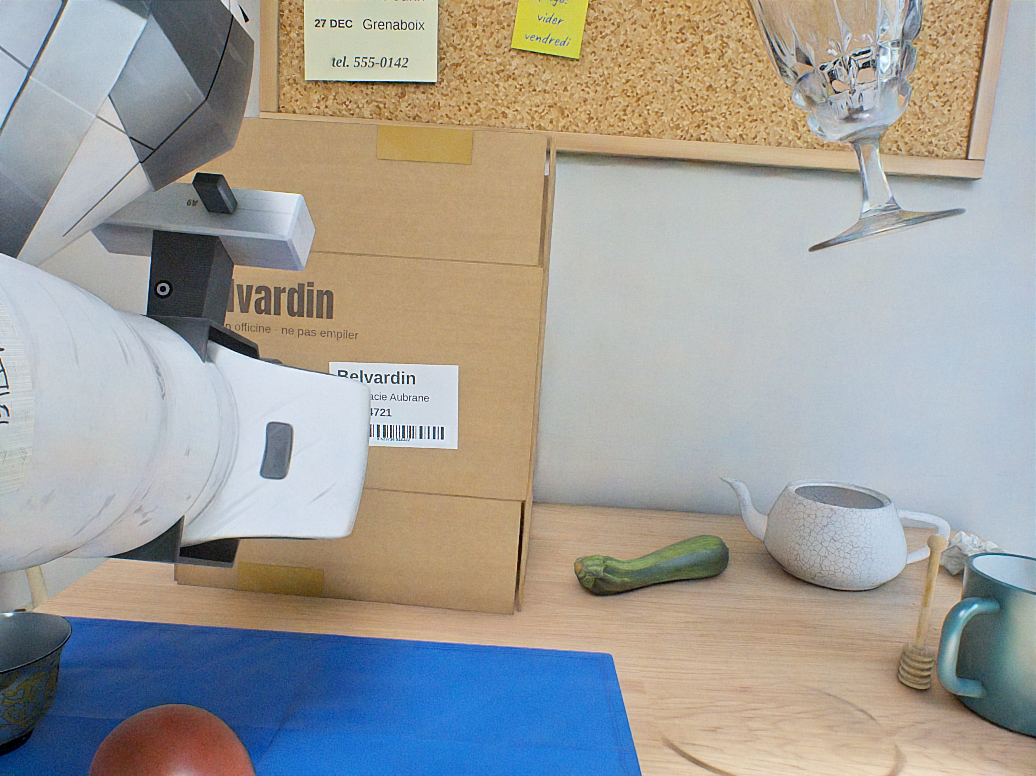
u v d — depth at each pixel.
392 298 0.533
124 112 0.194
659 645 0.531
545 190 0.696
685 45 0.783
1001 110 0.802
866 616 0.606
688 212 0.820
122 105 0.193
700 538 0.660
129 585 0.571
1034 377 0.846
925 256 0.826
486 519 0.554
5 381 0.150
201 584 0.577
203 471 0.242
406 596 0.568
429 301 0.532
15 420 0.153
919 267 0.828
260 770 0.367
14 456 0.154
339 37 0.781
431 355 0.538
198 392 0.240
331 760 0.379
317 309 0.537
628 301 0.836
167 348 0.238
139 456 0.199
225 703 0.423
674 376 0.849
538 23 0.779
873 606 0.627
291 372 0.272
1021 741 0.441
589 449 0.863
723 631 0.561
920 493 0.868
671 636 0.546
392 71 0.783
